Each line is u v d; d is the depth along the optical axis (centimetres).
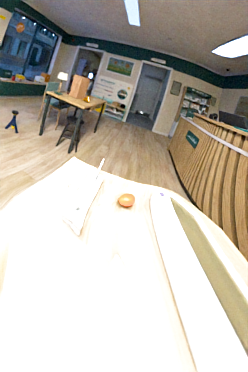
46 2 305.2
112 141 253.3
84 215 23.1
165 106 383.4
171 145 234.9
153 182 128.9
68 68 529.5
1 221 20.1
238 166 76.4
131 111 645.3
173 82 379.9
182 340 19.7
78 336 16.8
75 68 677.7
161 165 180.1
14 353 15.8
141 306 19.3
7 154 119.6
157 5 190.5
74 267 18.6
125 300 18.4
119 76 450.3
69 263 18.7
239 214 76.1
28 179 96.4
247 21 128.0
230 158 80.0
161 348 18.7
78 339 16.7
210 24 147.8
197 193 96.1
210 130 105.9
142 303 19.4
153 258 22.5
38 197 26.7
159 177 141.0
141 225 25.4
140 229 24.7
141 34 342.5
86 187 36.2
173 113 370.4
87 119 351.1
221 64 250.0
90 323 16.9
